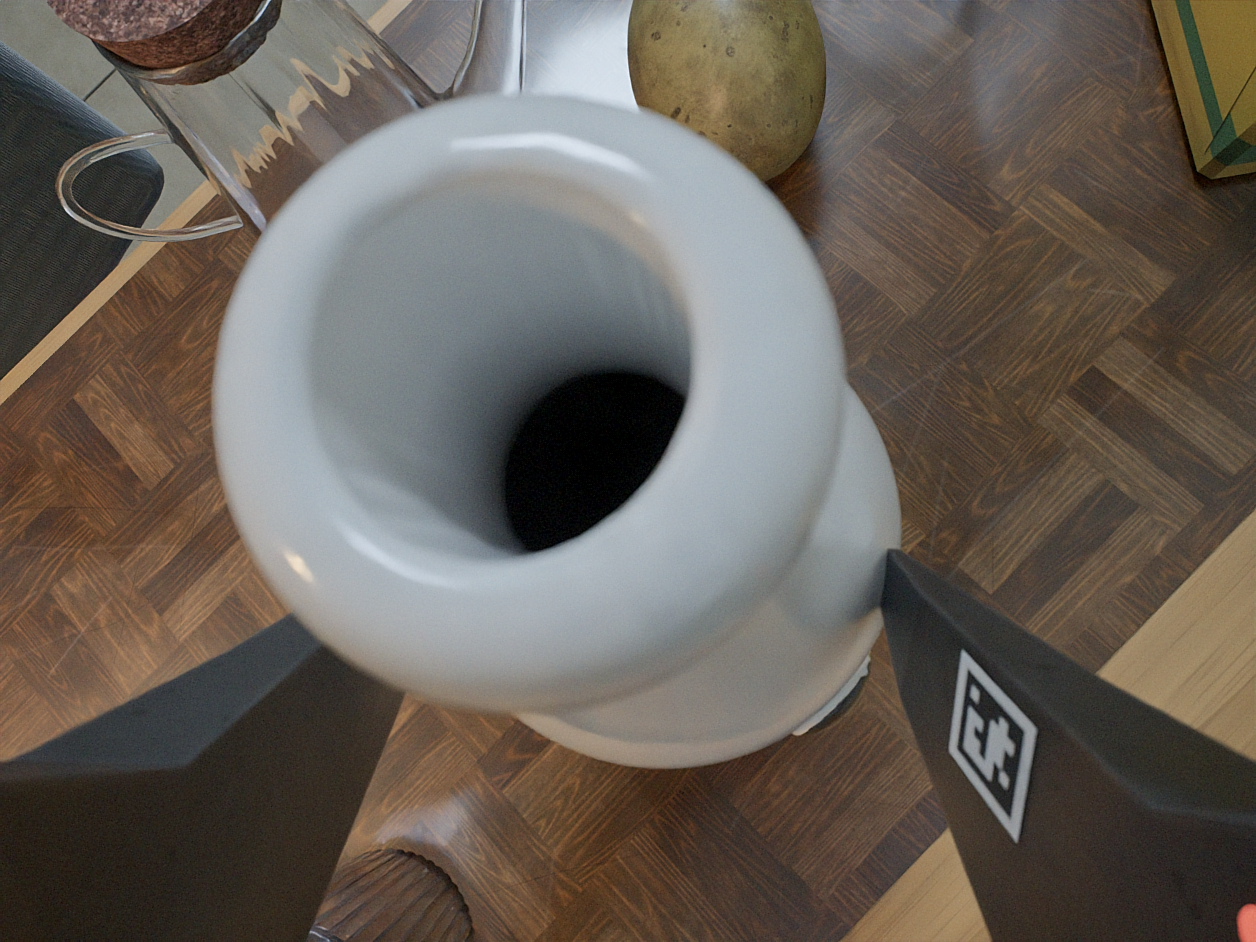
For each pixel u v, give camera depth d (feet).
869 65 1.085
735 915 0.927
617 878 0.952
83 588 1.115
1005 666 0.290
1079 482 0.956
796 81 0.893
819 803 0.935
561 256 0.171
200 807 0.244
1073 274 0.999
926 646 0.345
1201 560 0.923
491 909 0.966
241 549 1.092
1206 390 0.954
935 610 0.336
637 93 0.986
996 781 0.294
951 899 0.903
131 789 0.216
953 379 0.997
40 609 1.118
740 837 0.941
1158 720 0.258
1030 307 0.999
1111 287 0.990
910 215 1.041
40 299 1.678
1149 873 0.221
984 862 0.307
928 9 1.087
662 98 0.942
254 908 0.277
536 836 0.973
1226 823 0.195
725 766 0.957
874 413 1.004
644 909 0.942
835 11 1.106
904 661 0.369
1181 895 0.210
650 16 0.918
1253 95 0.878
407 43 1.194
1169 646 0.916
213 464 1.120
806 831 0.932
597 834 0.964
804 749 0.948
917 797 0.922
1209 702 0.901
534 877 0.966
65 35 4.352
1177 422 0.952
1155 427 0.955
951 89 1.063
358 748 0.341
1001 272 1.012
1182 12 0.973
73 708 1.086
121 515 1.126
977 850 0.312
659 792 0.962
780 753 0.951
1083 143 1.026
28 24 4.400
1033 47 1.057
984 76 1.059
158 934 0.231
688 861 0.944
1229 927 0.196
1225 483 0.934
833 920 0.912
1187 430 0.949
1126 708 0.264
